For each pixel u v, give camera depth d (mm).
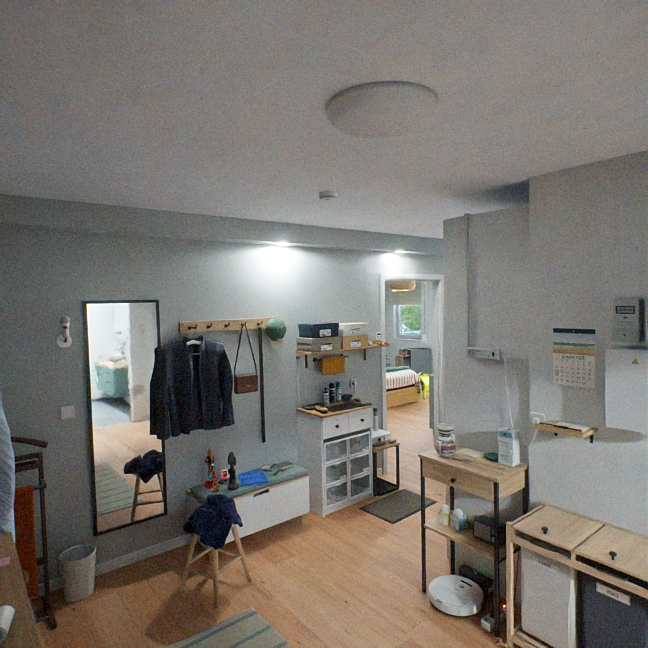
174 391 3450
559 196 2461
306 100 1528
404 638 2548
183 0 1011
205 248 3645
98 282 3174
